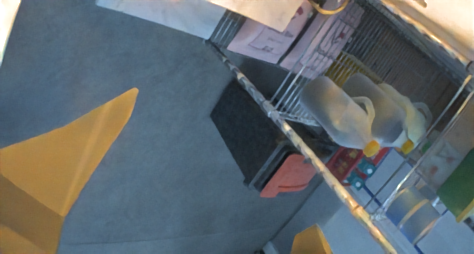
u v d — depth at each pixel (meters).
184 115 1.765
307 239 0.134
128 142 1.691
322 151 1.667
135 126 1.651
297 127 1.785
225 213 2.582
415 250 2.405
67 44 1.227
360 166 2.363
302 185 1.702
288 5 0.951
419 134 1.266
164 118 1.712
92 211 1.866
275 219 3.089
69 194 0.059
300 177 1.626
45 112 1.351
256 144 1.587
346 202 0.889
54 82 1.293
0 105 1.218
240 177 2.371
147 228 2.224
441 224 2.298
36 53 1.180
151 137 1.747
